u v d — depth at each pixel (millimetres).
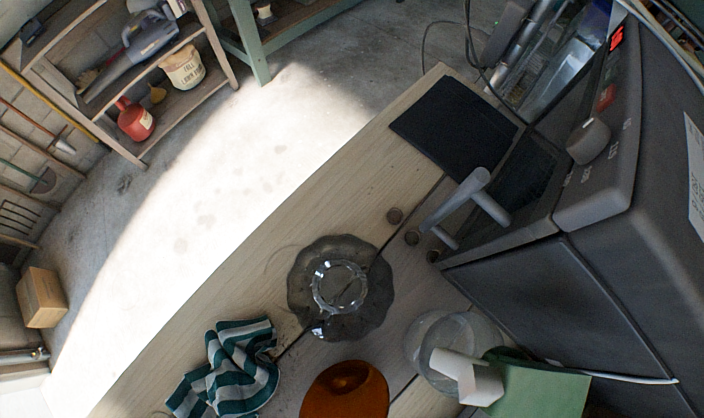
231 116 1433
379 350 278
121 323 1065
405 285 301
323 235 319
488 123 367
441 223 323
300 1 1391
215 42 1133
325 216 326
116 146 1064
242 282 301
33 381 825
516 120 377
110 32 920
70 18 546
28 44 511
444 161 343
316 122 1410
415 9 1794
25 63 486
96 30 851
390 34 1667
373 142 358
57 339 1000
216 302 293
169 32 917
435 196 334
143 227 1226
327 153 1349
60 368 945
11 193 881
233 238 1213
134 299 1108
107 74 827
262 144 1369
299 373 270
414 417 252
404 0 1830
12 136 735
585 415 239
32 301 863
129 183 1308
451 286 299
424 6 1817
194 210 1256
